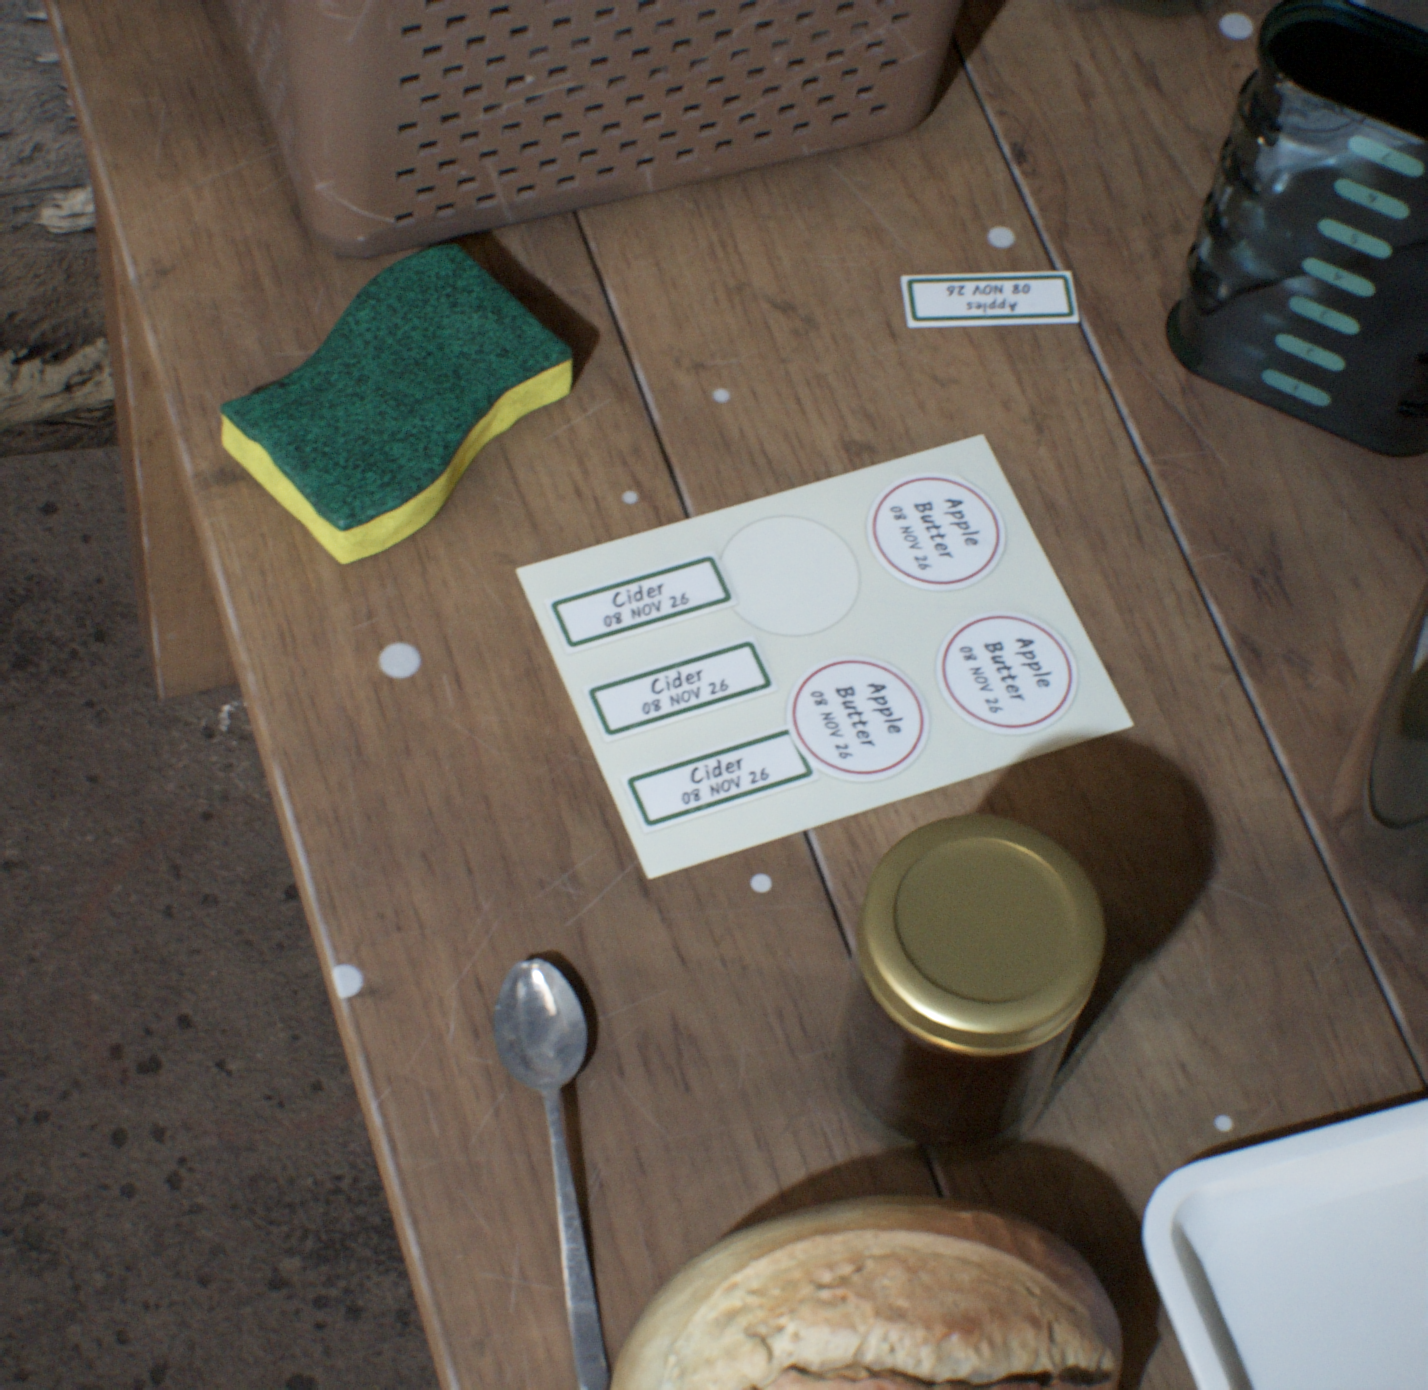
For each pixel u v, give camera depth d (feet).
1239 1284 3.531
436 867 3.715
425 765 3.778
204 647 6.548
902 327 4.137
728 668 3.864
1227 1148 3.622
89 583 6.787
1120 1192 3.586
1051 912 3.380
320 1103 6.264
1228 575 3.992
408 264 4.018
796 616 3.911
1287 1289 3.533
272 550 3.904
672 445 4.022
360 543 3.872
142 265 4.093
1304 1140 3.561
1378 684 3.932
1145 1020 3.690
